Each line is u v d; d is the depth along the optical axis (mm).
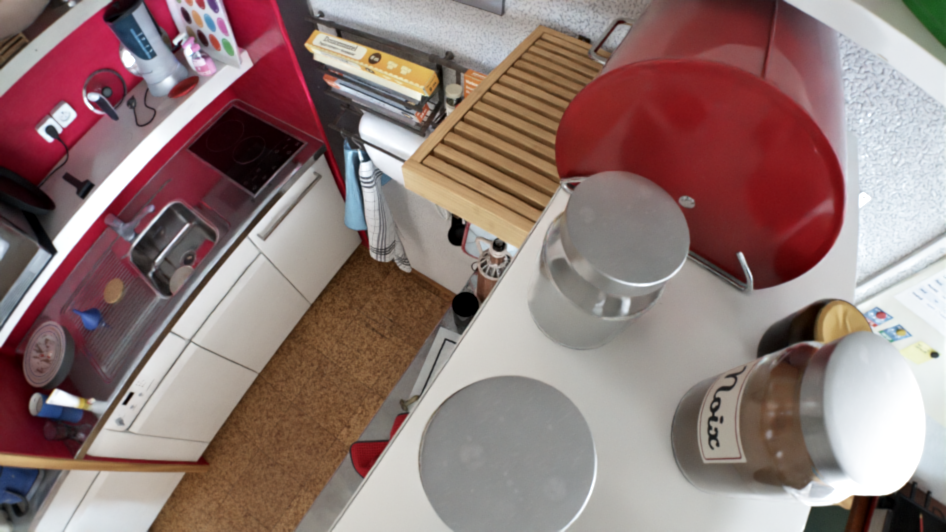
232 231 1331
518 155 498
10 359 1060
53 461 882
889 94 376
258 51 1194
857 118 433
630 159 313
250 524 1677
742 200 273
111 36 997
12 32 395
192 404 1507
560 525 155
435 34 796
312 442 1867
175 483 1623
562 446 169
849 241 374
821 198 228
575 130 326
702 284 350
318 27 967
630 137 296
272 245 1552
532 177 484
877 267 576
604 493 278
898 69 192
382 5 796
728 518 264
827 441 144
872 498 952
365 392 1981
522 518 156
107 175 1001
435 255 1854
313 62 1104
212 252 1296
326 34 886
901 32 174
